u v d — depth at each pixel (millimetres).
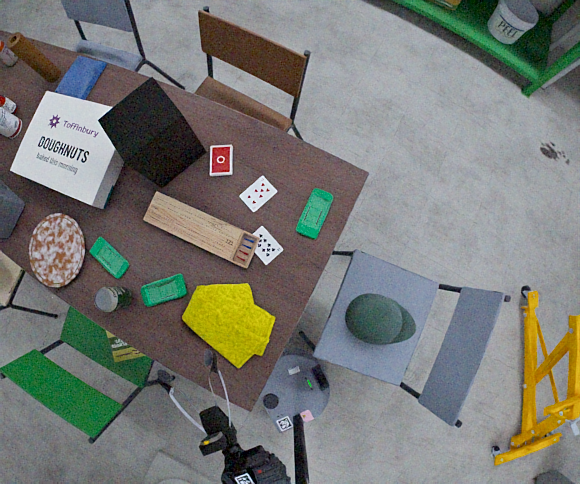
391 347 1152
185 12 1801
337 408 1570
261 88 1739
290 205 923
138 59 1272
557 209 1672
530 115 1733
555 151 1709
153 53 1770
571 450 1511
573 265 1637
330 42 1771
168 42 1777
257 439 1554
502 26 1497
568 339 1195
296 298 898
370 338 1064
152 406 1569
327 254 910
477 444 1537
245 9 1799
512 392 1566
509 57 1595
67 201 927
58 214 904
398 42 1774
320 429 1559
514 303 1618
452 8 1607
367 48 1768
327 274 1639
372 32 1781
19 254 911
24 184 934
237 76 1747
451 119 1723
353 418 1564
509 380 1574
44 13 1833
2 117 850
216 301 857
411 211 1669
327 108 1726
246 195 926
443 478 1518
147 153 728
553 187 1686
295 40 1772
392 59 1761
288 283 902
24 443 1528
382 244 1653
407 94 1737
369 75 1748
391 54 1764
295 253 910
